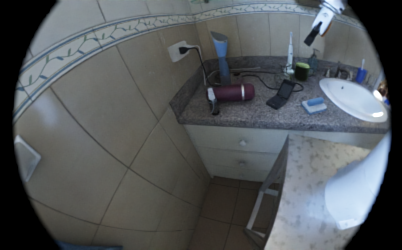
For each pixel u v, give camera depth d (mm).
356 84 352
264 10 460
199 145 704
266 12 464
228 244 645
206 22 625
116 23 215
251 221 650
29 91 69
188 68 622
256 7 463
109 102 253
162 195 456
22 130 60
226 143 607
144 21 302
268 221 691
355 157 190
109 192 240
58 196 111
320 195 189
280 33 525
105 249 133
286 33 509
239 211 828
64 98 144
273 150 534
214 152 713
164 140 476
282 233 169
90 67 189
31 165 66
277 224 190
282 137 453
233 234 699
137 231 300
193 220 766
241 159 684
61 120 142
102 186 224
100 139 233
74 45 137
